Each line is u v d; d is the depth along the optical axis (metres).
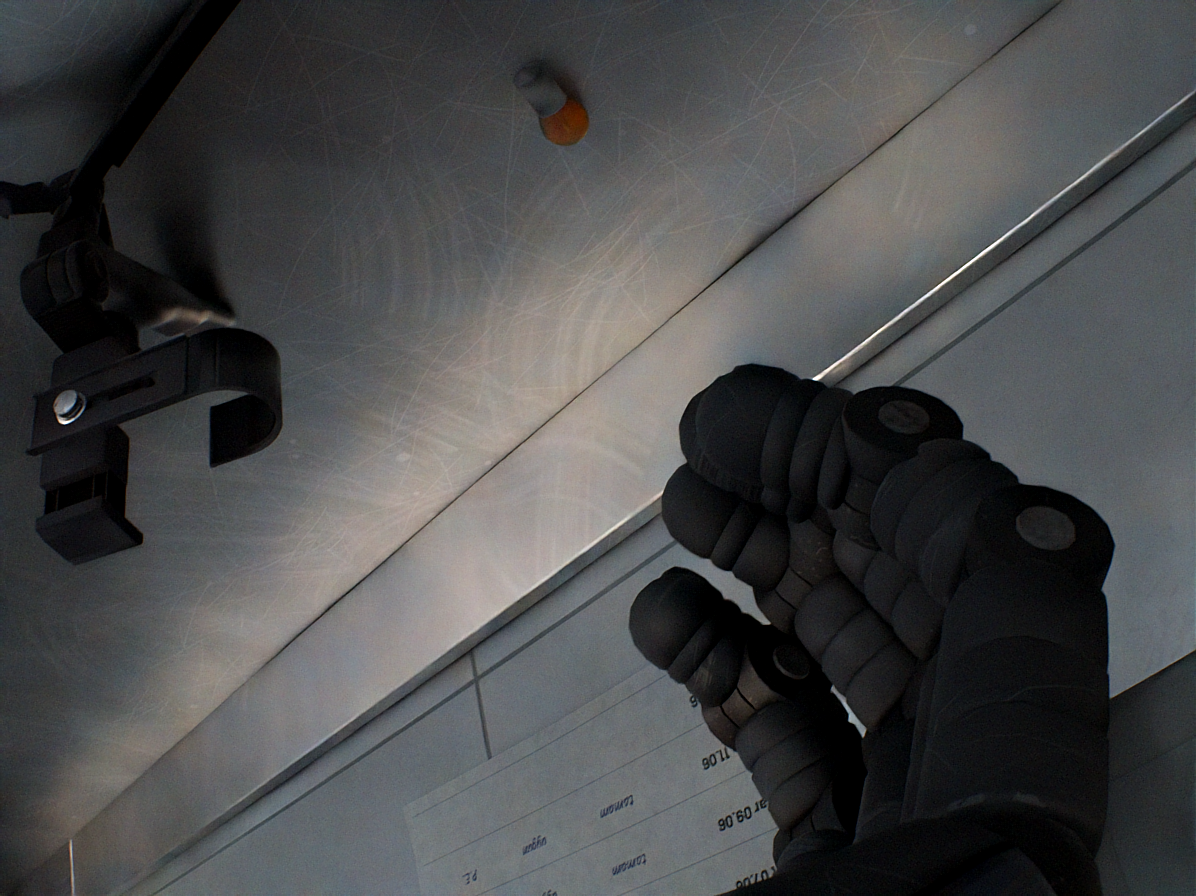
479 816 0.688
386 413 0.687
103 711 0.934
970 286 0.538
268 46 0.462
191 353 0.412
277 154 0.513
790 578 0.154
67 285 0.417
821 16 0.508
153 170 0.501
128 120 0.432
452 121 0.521
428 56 0.487
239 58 0.463
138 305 0.483
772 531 0.153
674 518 0.158
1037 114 0.513
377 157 0.528
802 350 0.587
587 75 0.514
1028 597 0.092
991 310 0.525
